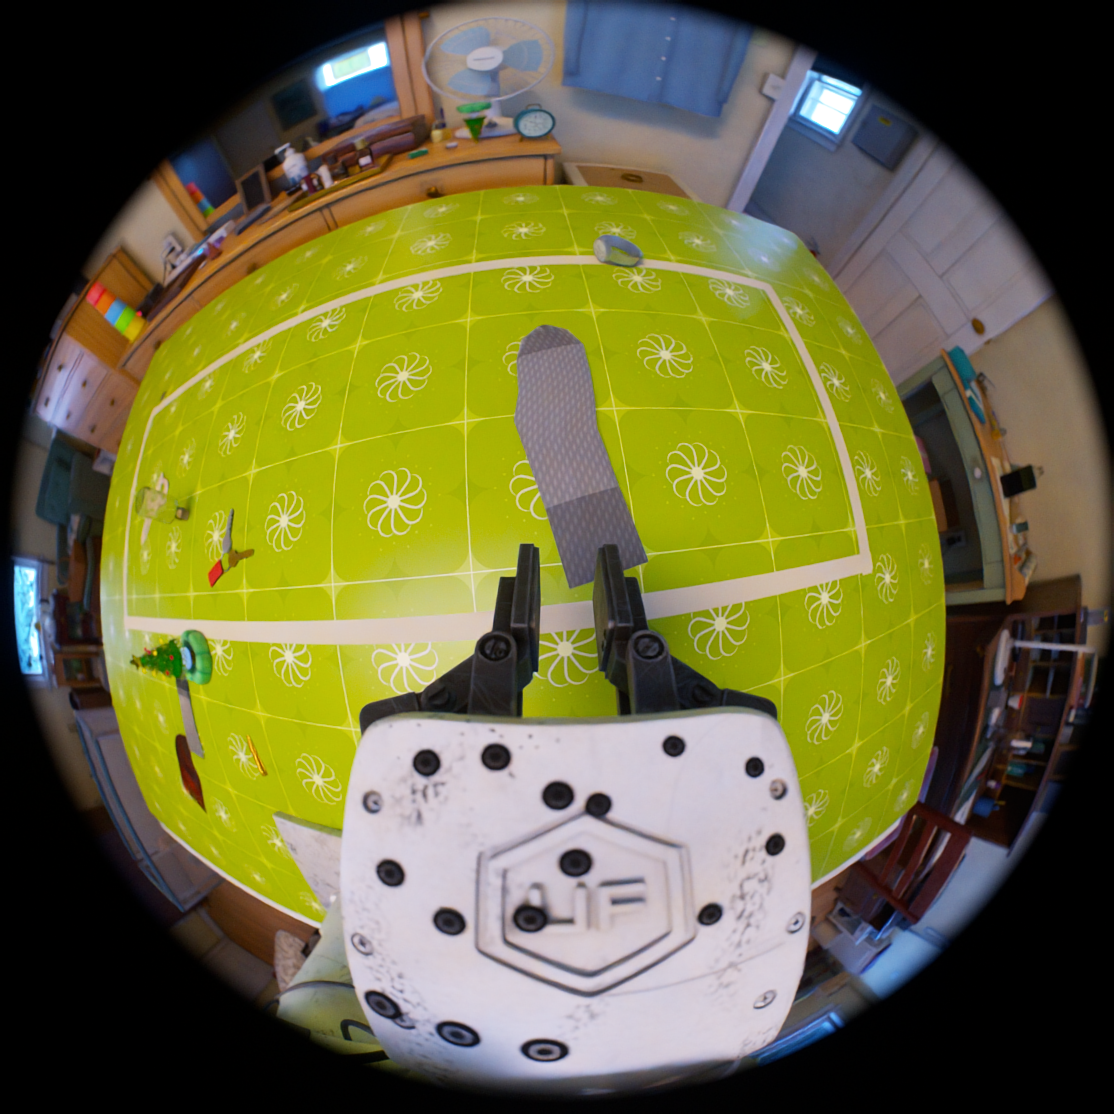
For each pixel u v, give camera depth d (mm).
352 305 338
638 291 355
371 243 365
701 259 380
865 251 737
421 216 379
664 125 451
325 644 276
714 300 363
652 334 343
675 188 628
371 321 333
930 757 521
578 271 357
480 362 326
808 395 347
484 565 296
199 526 281
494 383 323
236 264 359
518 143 366
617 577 115
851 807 264
